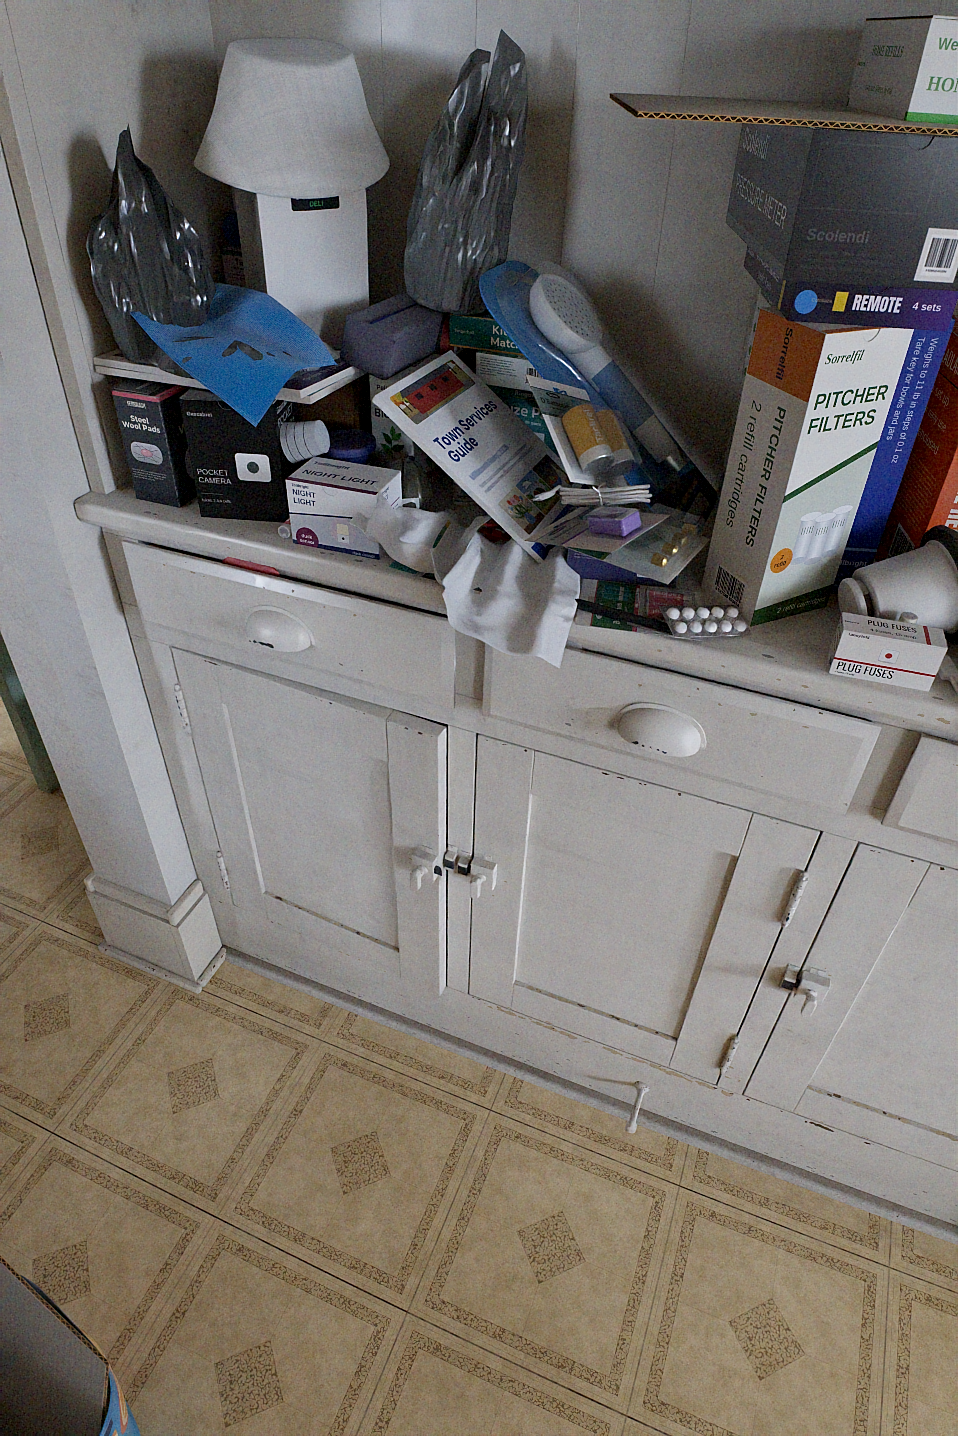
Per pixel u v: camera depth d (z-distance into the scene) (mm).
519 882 1120
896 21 629
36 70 765
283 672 1057
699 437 1013
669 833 967
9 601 1080
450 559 871
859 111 674
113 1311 1113
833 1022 1047
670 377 985
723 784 896
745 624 795
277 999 1489
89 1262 1157
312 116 813
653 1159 1291
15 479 942
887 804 832
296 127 815
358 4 879
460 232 872
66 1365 794
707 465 1029
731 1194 1253
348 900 1293
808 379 667
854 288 644
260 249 888
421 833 1104
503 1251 1187
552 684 877
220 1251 1176
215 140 826
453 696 945
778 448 715
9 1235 1179
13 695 1694
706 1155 1297
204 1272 1154
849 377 675
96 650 1082
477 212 864
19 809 1823
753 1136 1262
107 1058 1393
